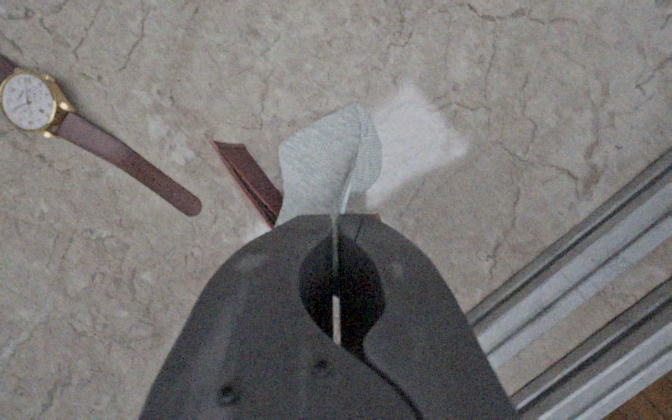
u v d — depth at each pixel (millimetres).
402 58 223
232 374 55
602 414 224
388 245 96
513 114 225
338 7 219
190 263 250
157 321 258
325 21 221
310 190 200
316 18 221
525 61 220
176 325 258
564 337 248
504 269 242
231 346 60
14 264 255
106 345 263
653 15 213
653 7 212
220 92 230
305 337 62
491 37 219
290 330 64
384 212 239
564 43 218
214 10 222
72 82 233
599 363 227
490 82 223
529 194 233
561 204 234
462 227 239
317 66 225
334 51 223
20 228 251
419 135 230
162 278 253
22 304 260
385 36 221
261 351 59
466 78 223
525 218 236
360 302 105
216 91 230
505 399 51
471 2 216
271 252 92
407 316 67
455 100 225
